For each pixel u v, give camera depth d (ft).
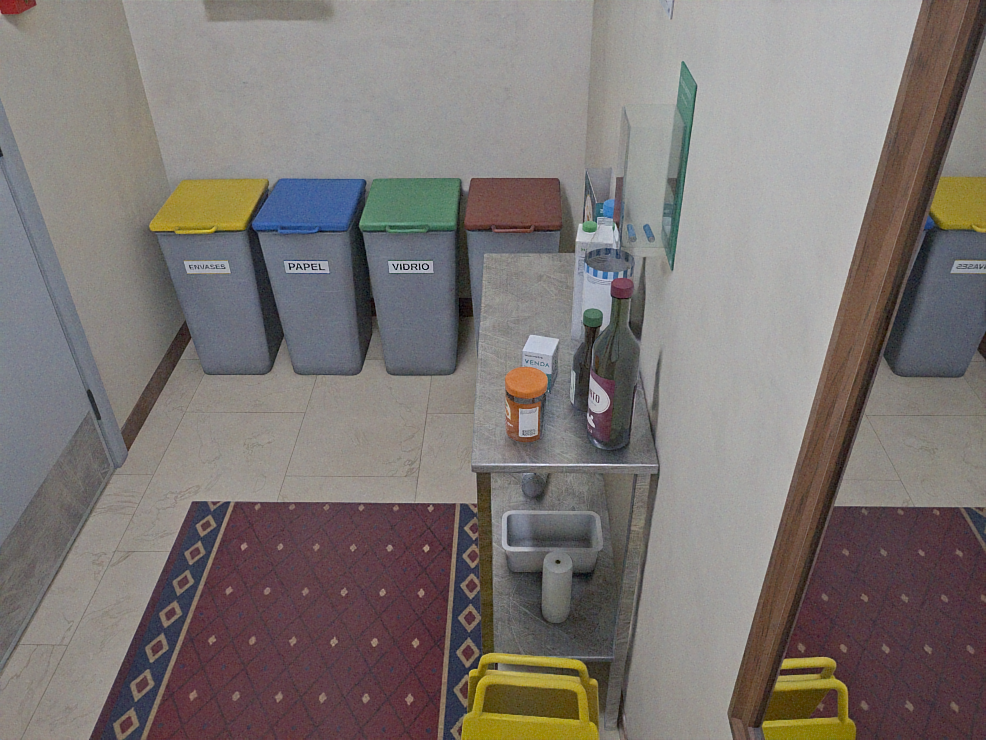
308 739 5.973
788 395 2.394
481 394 4.949
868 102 1.857
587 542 6.279
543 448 4.553
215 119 9.100
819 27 2.156
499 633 5.665
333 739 5.970
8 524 6.532
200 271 8.694
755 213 2.726
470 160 9.301
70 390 7.449
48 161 7.079
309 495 7.987
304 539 7.517
